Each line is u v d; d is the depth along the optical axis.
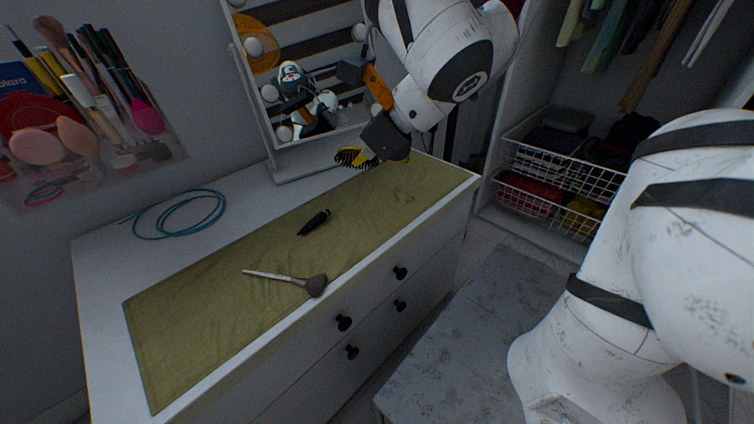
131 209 0.679
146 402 0.355
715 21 0.690
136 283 0.502
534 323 0.489
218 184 0.742
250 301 0.460
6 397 0.674
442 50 0.286
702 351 0.146
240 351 0.399
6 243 0.556
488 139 1.792
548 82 1.251
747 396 0.772
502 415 0.390
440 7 0.281
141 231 0.611
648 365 0.255
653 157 0.233
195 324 0.433
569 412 0.344
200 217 0.638
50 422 0.762
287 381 0.509
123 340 0.420
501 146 1.144
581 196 1.130
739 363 0.135
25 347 0.655
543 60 1.093
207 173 0.765
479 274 0.574
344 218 0.609
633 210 0.223
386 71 1.050
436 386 0.422
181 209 0.665
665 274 0.161
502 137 1.106
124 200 0.660
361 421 0.772
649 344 0.244
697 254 0.149
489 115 1.586
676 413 0.321
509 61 0.357
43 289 0.630
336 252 0.534
